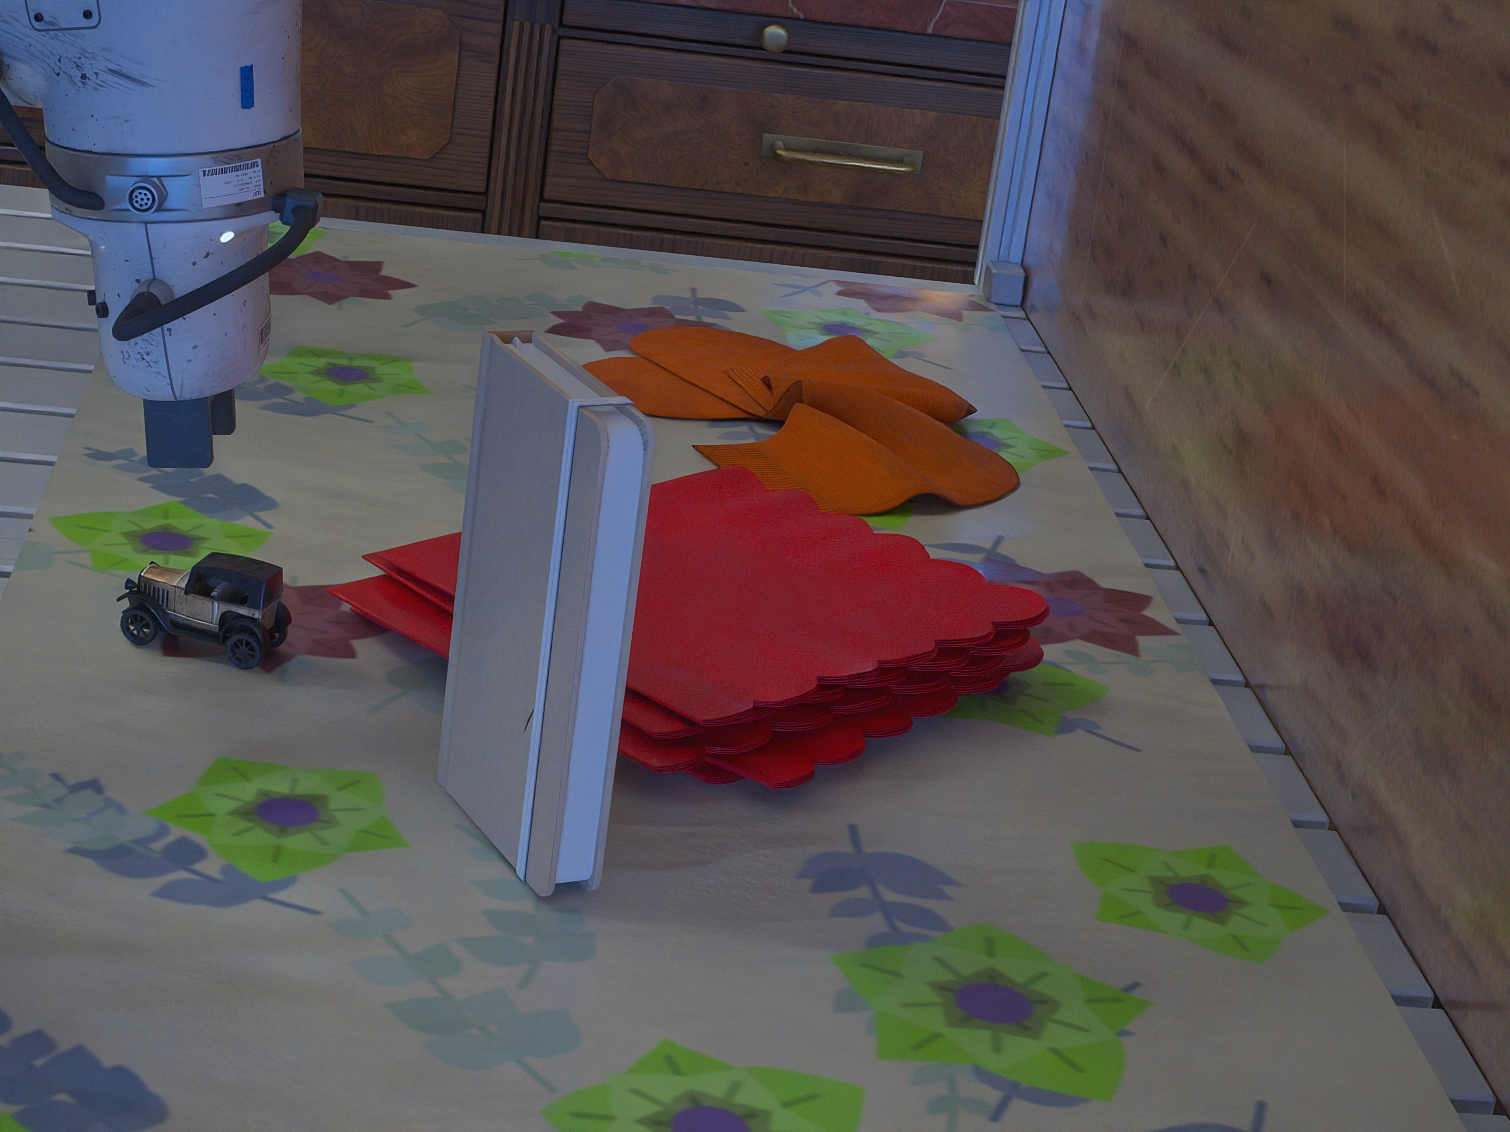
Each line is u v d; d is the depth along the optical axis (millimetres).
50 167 858
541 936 792
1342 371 964
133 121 847
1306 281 1011
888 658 933
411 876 814
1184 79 1196
